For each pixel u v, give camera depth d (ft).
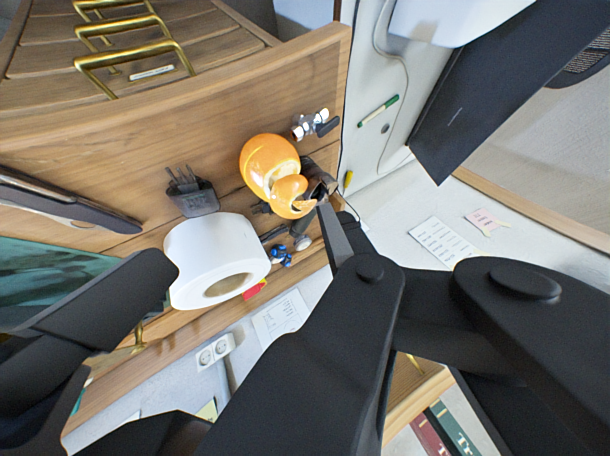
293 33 1.572
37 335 0.173
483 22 0.894
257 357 1.874
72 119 0.485
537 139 4.334
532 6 1.170
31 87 0.853
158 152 0.578
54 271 0.737
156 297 0.255
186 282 0.690
